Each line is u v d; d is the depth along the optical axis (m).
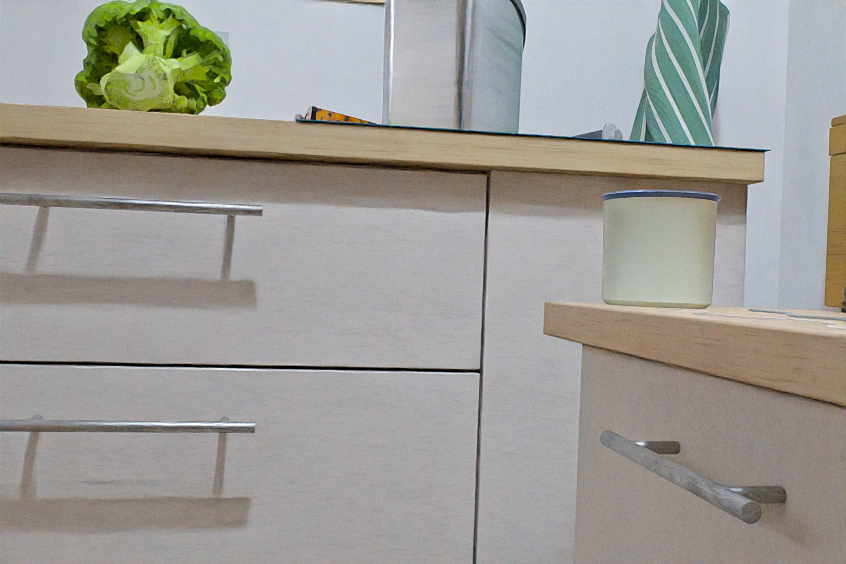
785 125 1.453
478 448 0.789
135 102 0.726
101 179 0.726
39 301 0.719
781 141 1.455
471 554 0.781
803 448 0.366
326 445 0.759
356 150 0.740
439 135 0.752
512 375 0.785
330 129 0.736
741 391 0.418
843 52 1.306
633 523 0.540
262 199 0.747
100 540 0.729
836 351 0.309
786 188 1.443
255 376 0.748
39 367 0.719
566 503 0.795
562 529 0.795
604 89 1.403
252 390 0.748
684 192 0.578
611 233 0.608
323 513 0.759
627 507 0.550
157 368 0.735
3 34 1.254
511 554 0.787
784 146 1.454
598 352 0.611
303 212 0.753
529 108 1.383
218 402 0.743
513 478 0.787
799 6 1.425
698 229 0.585
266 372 0.750
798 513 0.368
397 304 0.767
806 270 1.380
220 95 0.842
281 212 0.750
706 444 0.450
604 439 0.498
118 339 0.729
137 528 0.734
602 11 1.401
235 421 0.715
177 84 0.831
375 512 0.766
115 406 0.729
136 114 0.710
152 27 0.787
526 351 0.787
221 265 0.742
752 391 0.408
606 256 0.614
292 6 1.321
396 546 0.770
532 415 0.789
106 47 0.808
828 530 0.348
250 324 0.747
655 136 1.311
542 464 0.791
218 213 0.708
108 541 0.730
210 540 0.743
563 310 0.616
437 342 0.774
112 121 0.707
